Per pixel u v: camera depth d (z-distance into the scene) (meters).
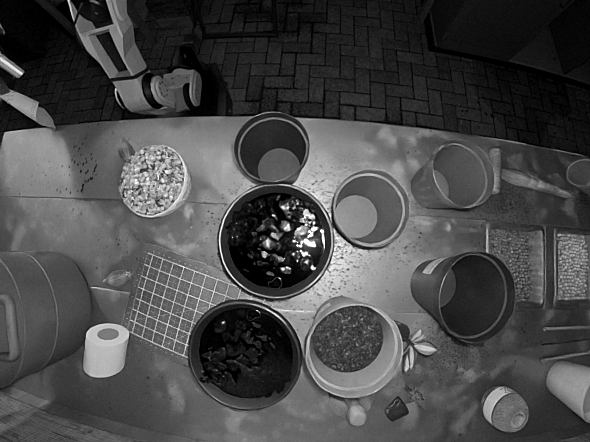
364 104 1.392
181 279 0.426
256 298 0.422
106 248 0.436
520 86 1.411
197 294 0.423
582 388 0.318
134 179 0.332
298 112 1.389
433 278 0.335
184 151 0.454
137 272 0.427
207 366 0.350
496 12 1.001
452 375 0.407
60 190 0.449
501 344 0.412
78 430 0.353
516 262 0.453
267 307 0.350
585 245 0.451
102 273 0.431
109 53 0.639
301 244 0.374
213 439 0.398
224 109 1.215
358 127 0.456
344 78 1.411
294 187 0.368
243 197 0.370
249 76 1.423
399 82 1.409
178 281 0.425
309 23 1.458
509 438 0.390
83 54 1.466
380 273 0.428
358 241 0.340
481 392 0.402
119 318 0.422
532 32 1.056
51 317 0.328
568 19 1.187
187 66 1.067
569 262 0.450
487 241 0.432
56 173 0.454
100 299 0.426
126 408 0.403
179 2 1.249
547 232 0.433
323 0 1.482
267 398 0.342
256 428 0.401
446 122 1.380
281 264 0.372
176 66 1.051
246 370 0.344
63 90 1.437
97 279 0.430
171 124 0.460
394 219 0.366
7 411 0.334
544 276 0.422
